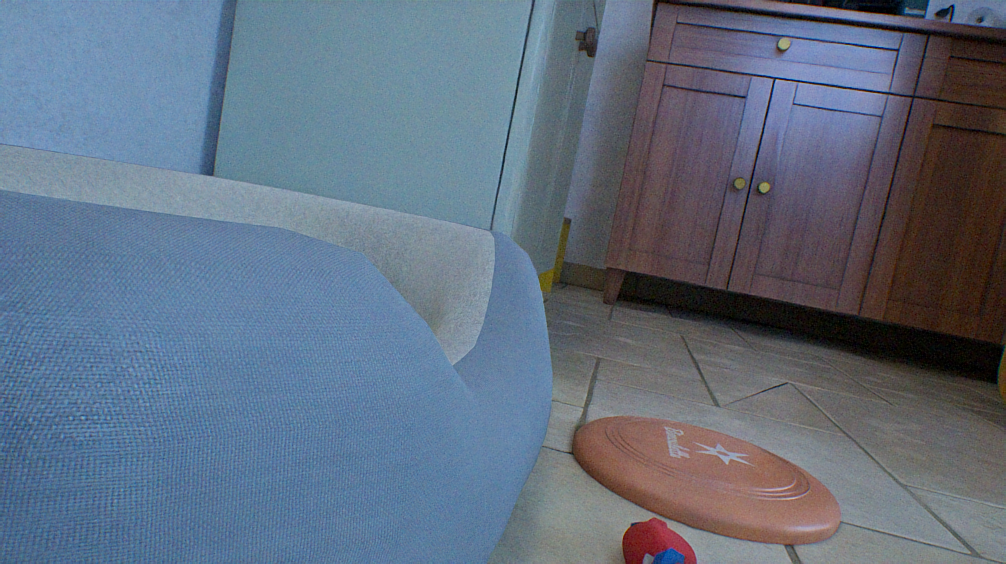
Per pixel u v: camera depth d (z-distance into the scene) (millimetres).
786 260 1807
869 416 1051
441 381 252
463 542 283
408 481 230
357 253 246
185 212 656
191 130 890
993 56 1667
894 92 1718
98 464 162
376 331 223
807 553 502
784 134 1780
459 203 849
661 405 871
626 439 609
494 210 850
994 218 1698
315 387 203
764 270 1821
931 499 689
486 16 825
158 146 836
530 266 600
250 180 907
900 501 664
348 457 211
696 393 982
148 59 791
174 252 187
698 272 1850
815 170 1777
